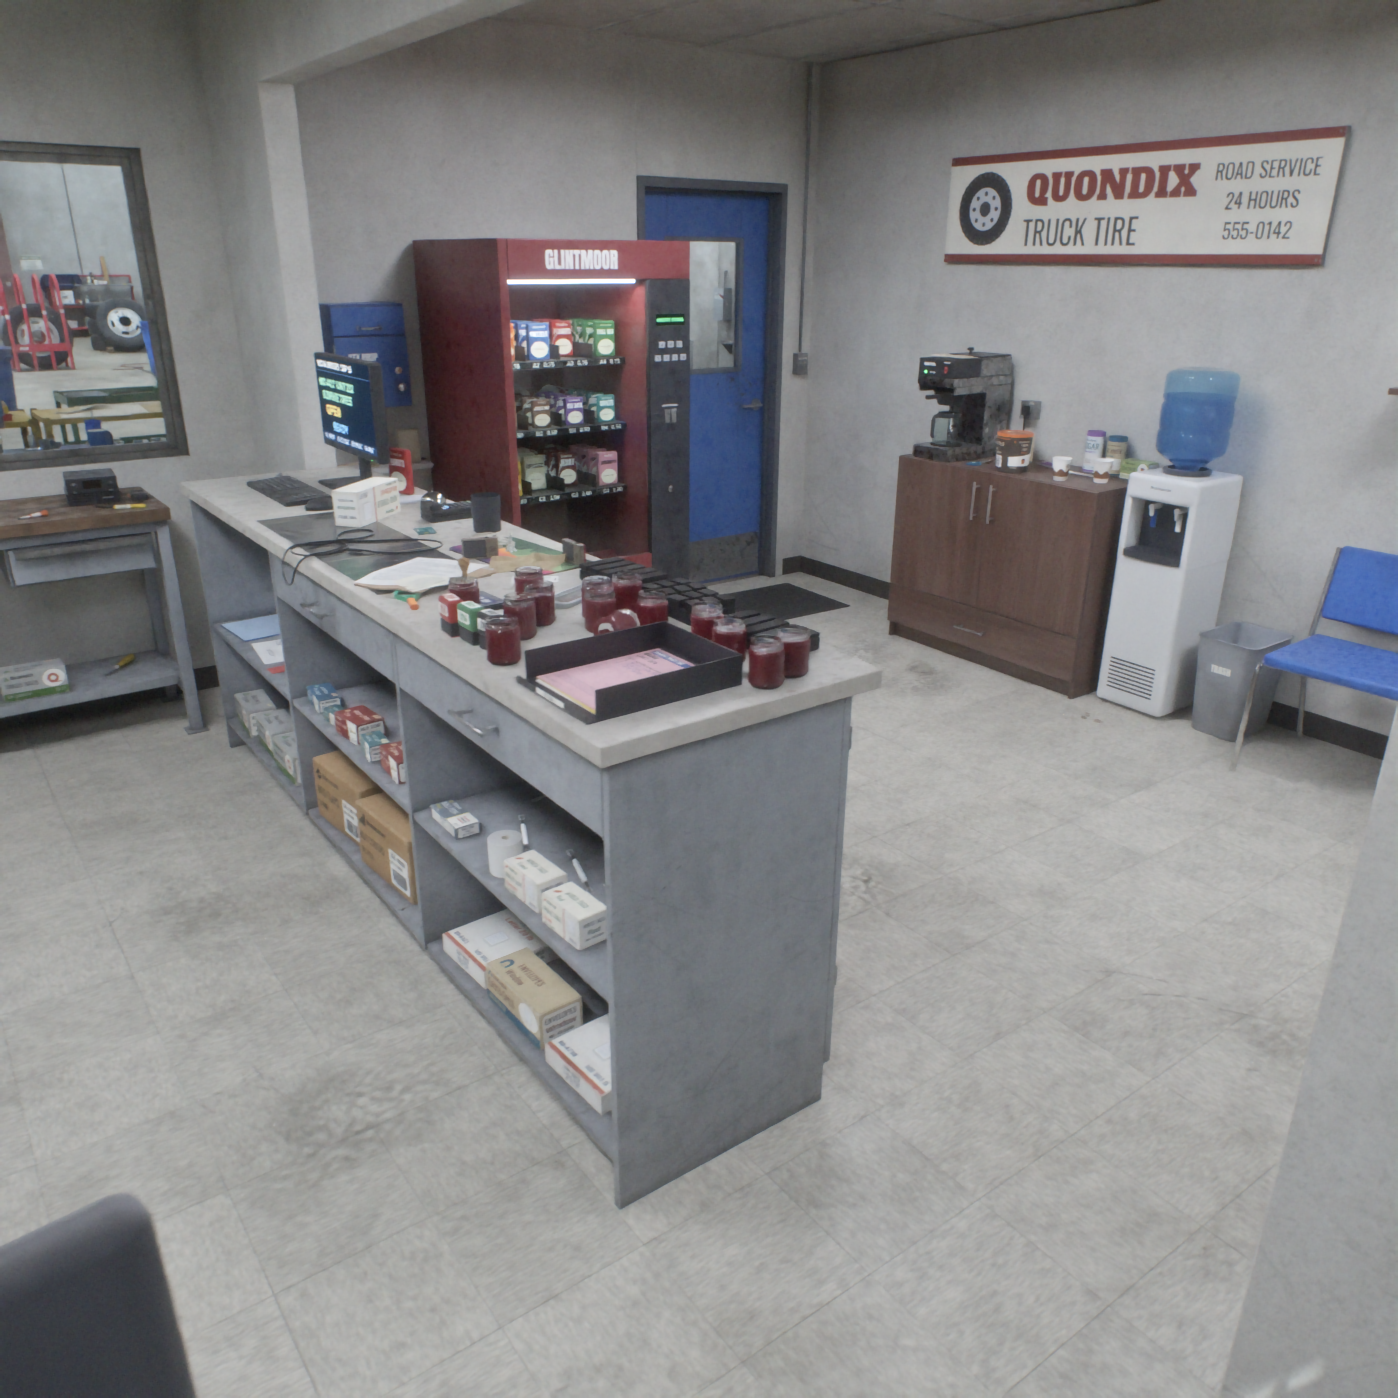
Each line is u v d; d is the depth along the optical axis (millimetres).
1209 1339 1966
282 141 3804
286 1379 1886
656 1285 2063
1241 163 4176
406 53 4580
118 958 3010
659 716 1949
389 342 4696
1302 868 3496
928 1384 1884
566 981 2728
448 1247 2139
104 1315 981
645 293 4675
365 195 4654
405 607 2544
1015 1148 2386
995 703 4781
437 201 4835
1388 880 1290
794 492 6561
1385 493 4050
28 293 24906
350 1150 2369
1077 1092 2548
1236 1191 2280
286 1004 2830
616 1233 2172
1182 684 4626
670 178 5451
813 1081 2482
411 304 4904
